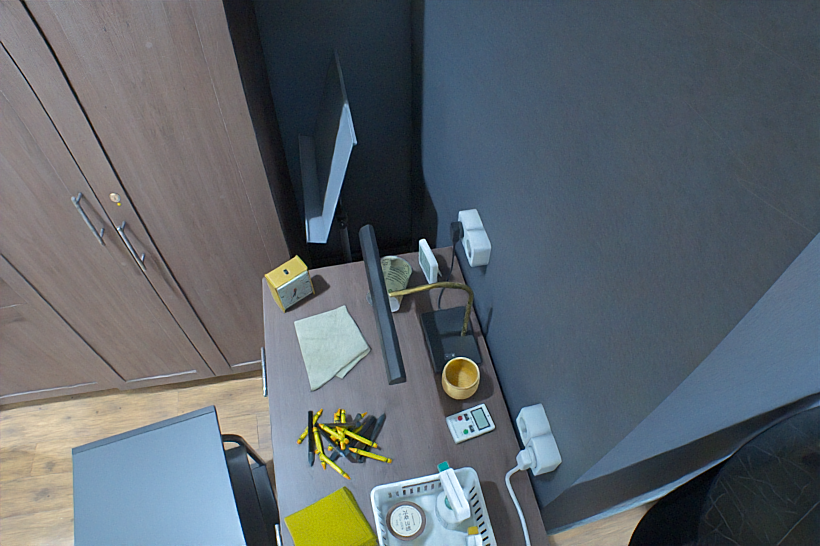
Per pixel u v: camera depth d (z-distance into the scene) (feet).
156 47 2.667
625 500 4.327
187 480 3.660
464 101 3.275
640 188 1.493
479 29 2.676
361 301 3.968
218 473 3.714
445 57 3.529
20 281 3.842
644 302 1.582
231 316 5.026
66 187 3.239
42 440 5.499
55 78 2.589
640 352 1.649
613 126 1.574
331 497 3.002
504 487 3.066
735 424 2.514
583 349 2.123
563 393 2.425
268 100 4.386
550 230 2.279
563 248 2.170
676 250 1.361
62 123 2.837
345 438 3.105
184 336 5.087
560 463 2.588
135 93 2.866
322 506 2.964
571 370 2.287
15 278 3.797
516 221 2.718
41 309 4.201
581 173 1.873
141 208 3.633
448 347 3.651
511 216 2.785
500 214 2.975
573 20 1.656
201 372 5.752
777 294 1.053
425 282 4.083
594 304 1.957
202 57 2.814
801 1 0.786
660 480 3.749
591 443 2.155
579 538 4.963
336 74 4.212
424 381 3.544
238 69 2.930
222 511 3.523
